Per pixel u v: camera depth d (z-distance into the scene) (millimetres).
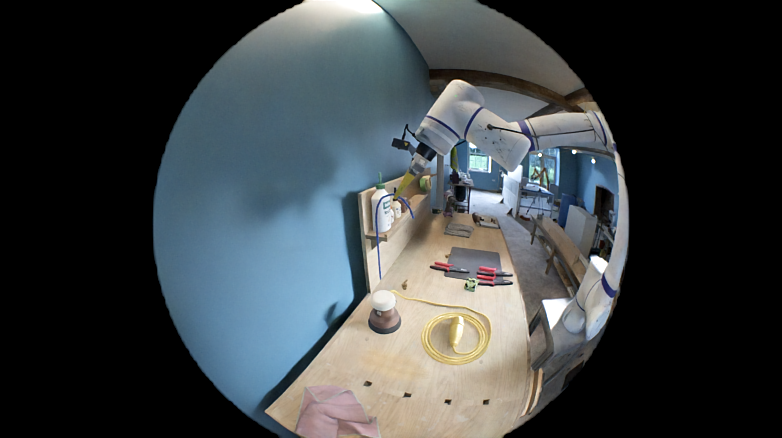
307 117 451
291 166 441
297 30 236
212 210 242
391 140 1036
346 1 258
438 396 345
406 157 1319
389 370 454
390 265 1010
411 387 389
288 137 408
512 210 4410
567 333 357
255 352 314
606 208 3021
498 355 439
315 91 444
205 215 225
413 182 1260
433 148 405
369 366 468
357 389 381
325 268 627
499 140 319
